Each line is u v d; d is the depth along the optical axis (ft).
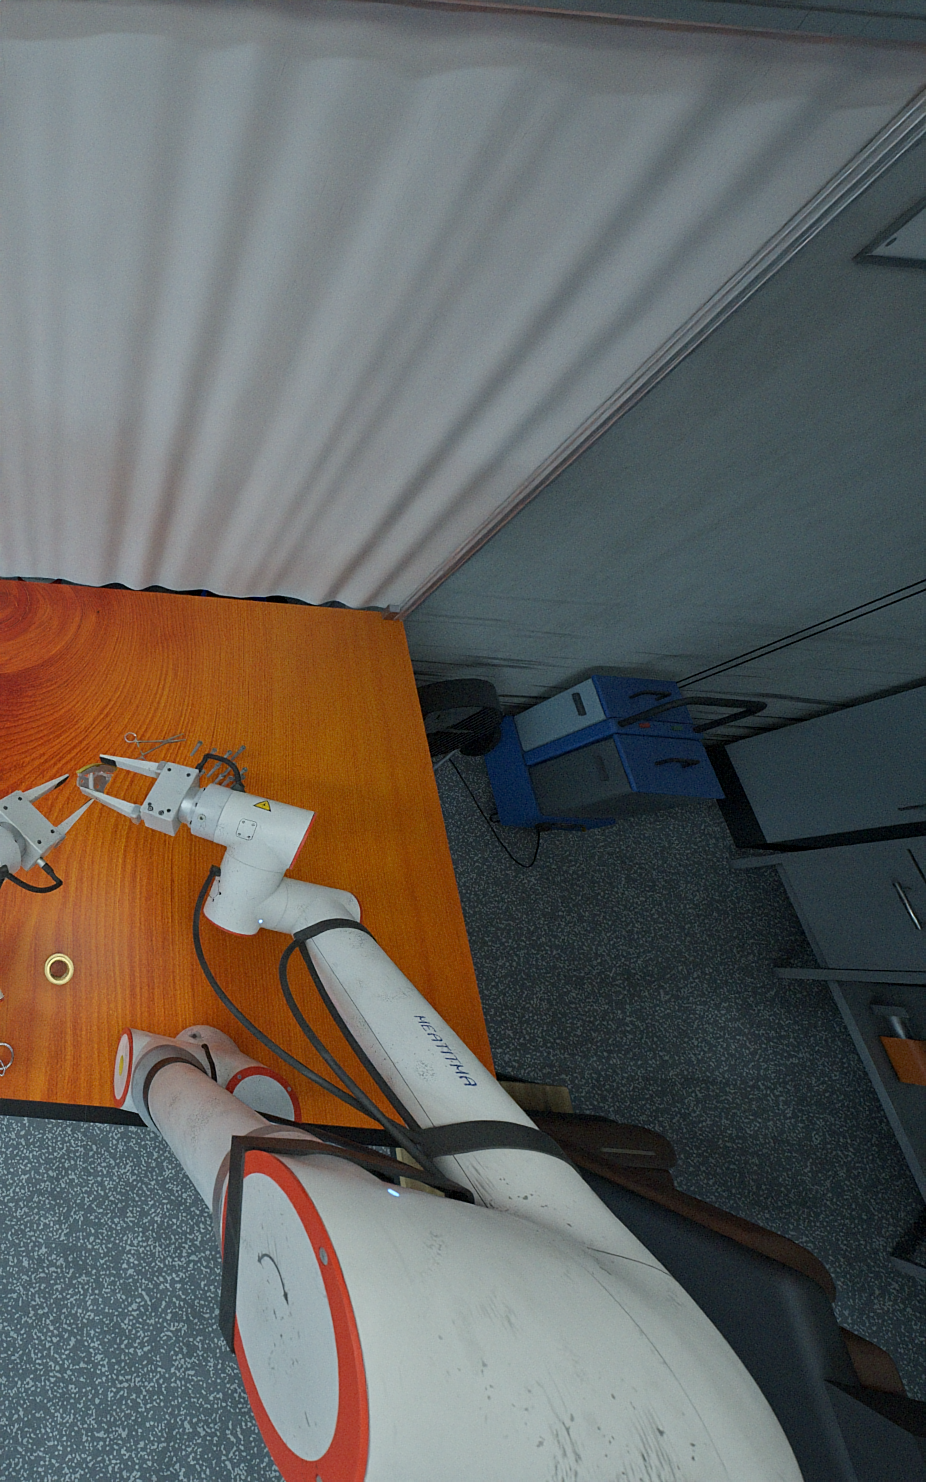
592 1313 0.541
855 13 1.218
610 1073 4.829
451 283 1.838
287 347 2.075
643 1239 2.152
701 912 5.429
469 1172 0.832
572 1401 0.475
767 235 1.648
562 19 1.310
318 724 3.135
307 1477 0.504
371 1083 2.425
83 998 2.519
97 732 3.062
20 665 3.218
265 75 1.427
